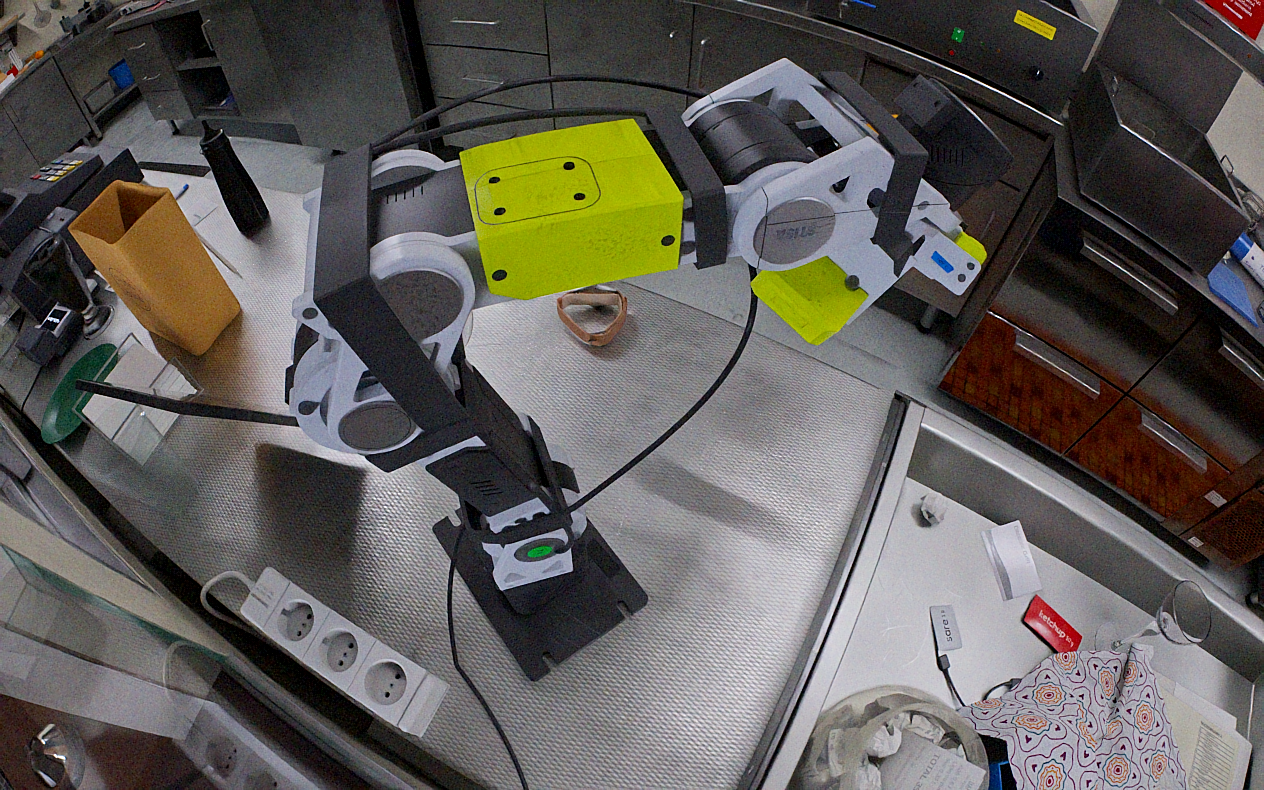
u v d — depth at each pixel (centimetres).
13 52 147.6
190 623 54.1
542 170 21.3
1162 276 85.1
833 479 62.0
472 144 179.8
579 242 21.4
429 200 21.2
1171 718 53.9
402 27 137.8
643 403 65.1
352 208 19.8
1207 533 137.4
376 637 55.3
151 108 213.7
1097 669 57.7
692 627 56.1
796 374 67.0
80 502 66.4
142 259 52.1
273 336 69.6
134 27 169.1
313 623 53.1
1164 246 82.5
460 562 57.2
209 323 67.3
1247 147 89.9
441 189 21.5
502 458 32.0
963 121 20.6
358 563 58.0
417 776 59.3
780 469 62.3
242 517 59.8
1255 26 55.5
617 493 61.1
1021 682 57.3
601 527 59.7
